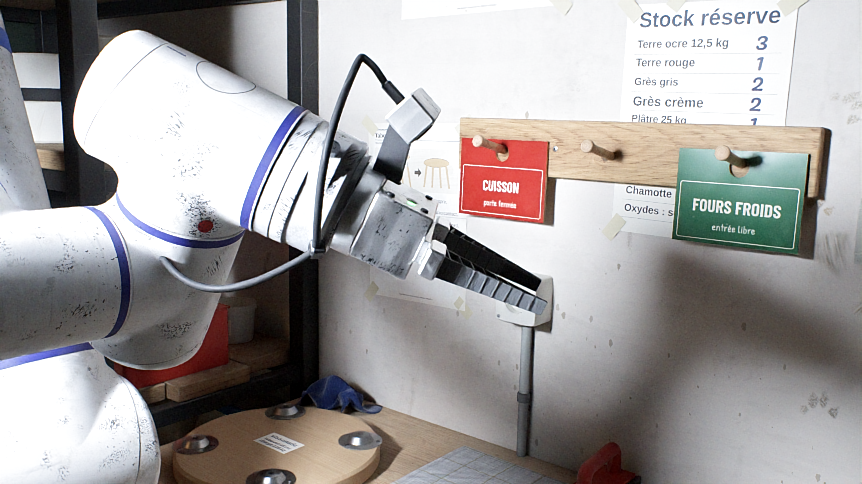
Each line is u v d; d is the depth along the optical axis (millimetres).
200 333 649
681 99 995
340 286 1433
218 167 537
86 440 782
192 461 1096
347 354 1442
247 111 542
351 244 566
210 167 538
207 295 620
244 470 1073
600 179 1057
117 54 535
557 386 1163
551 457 1185
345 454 1130
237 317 1494
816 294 922
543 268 1155
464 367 1271
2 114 829
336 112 519
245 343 1509
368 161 570
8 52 873
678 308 1031
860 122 873
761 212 924
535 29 1117
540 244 1153
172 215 560
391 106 1305
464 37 1196
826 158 899
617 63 1045
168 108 532
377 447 1158
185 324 623
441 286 1280
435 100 1245
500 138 1151
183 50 567
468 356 1263
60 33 1069
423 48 1248
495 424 1245
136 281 564
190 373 1325
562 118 1106
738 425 999
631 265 1066
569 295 1132
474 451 1211
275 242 1535
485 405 1253
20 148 837
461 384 1279
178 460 1099
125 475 808
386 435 1267
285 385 1443
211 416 1523
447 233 619
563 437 1167
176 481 1096
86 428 786
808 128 888
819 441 939
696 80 980
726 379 1002
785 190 905
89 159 1093
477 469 1150
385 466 1157
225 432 1197
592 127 1056
